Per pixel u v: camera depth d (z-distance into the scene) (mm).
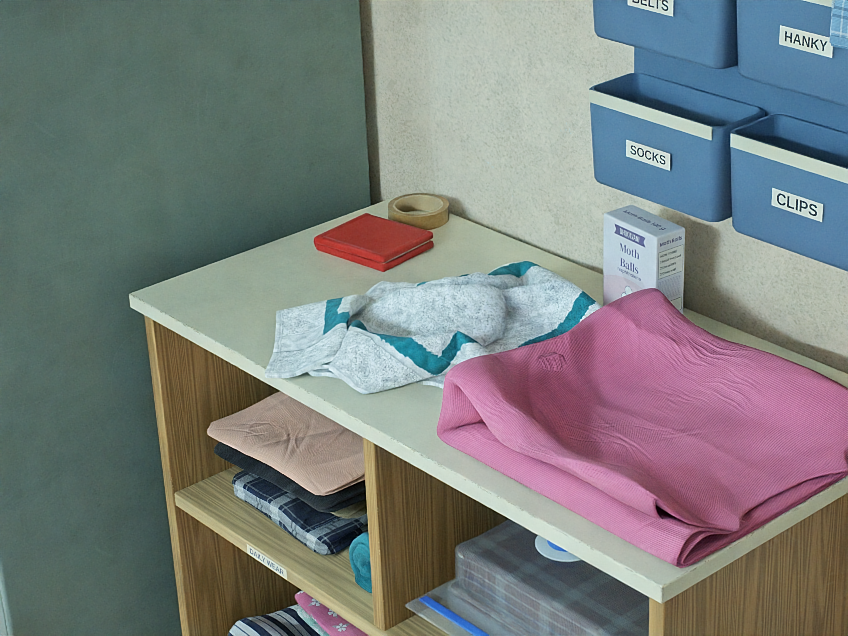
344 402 1828
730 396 1749
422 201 2261
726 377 1761
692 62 1776
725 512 1589
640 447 1683
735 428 1715
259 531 2100
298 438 2084
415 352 1830
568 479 1628
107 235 2104
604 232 1937
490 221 2224
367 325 1898
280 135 2228
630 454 1670
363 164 2332
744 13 1702
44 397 2116
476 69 2153
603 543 1580
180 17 2077
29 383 2097
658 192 1867
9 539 2147
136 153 2095
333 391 1849
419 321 1913
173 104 2108
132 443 2224
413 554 1909
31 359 2088
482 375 1704
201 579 2259
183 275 2119
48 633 2230
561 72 2043
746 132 1780
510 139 2146
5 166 1987
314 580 2007
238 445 2084
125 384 2189
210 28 2110
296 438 2084
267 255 2161
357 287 2071
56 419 2138
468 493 1690
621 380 1797
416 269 2108
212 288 2084
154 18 2055
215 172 2179
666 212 1986
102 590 2265
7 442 2102
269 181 2239
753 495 1624
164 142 2117
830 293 1843
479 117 2177
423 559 1922
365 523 2067
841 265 1712
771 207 1754
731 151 1770
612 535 1591
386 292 2021
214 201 2192
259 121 2199
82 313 2115
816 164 1690
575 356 1804
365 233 2159
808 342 1888
